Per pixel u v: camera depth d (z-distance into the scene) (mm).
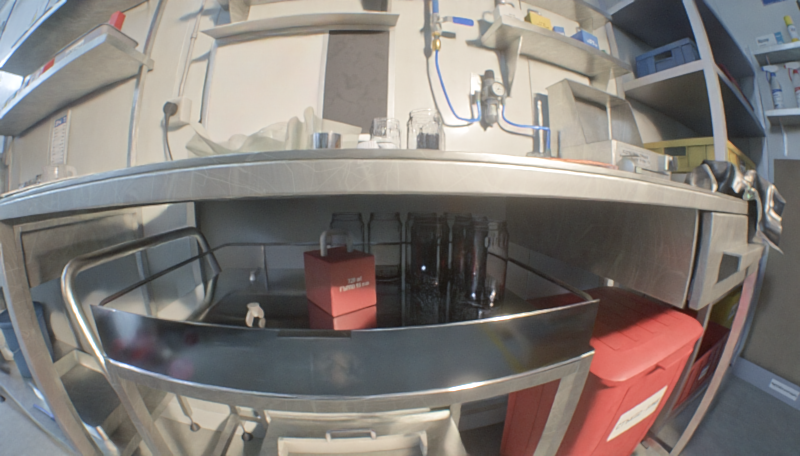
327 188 133
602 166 168
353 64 624
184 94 591
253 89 589
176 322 186
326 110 630
